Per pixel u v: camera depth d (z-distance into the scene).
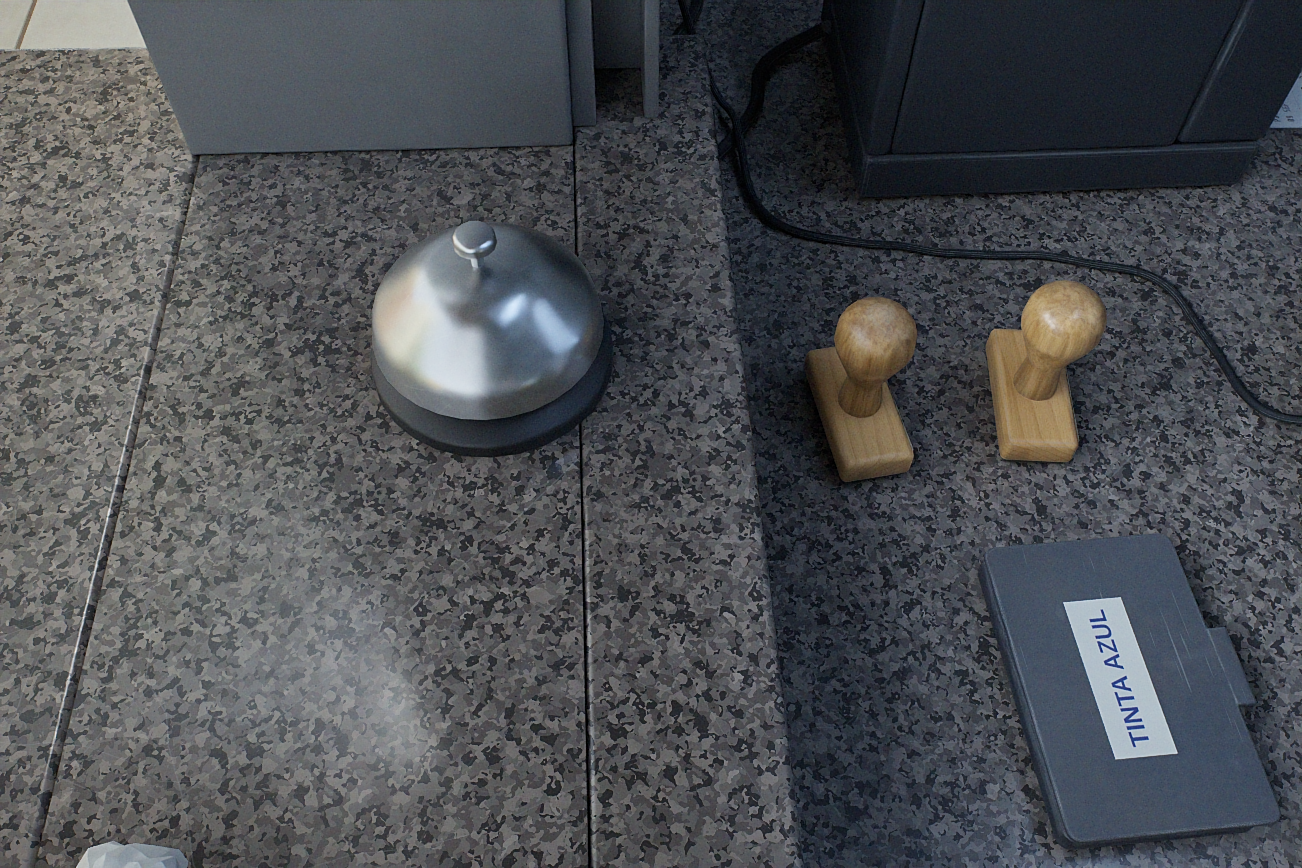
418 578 0.381
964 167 0.572
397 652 0.366
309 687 0.360
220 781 0.344
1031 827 0.419
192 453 0.406
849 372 0.471
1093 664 0.436
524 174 0.484
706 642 0.370
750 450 0.411
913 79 0.527
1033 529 0.486
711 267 0.457
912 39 0.510
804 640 0.457
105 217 0.467
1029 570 0.458
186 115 0.469
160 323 0.439
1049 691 0.431
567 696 0.359
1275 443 0.511
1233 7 0.506
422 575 0.381
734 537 0.391
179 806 0.340
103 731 0.352
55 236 0.461
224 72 0.454
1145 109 0.549
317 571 0.382
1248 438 0.513
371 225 0.467
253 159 0.486
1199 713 0.427
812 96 0.633
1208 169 0.583
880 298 0.462
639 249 0.462
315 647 0.367
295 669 0.363
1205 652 0.440
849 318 0.458
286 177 0.481
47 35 2.043
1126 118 0.553
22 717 0.354
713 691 0.361
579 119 0.497
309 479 0.401
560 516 0.394
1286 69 0.535
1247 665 0.454
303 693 0.359
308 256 0.457
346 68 0.455
